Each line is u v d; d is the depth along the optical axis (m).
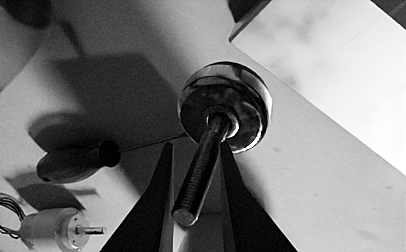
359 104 0.321
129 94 0.396
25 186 0.522
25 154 0.486
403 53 0.290
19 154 0.489
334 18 0.289
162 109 0.396
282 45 0.310
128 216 0.205
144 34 0.356
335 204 0.409
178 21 0.341
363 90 0.314
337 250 0.445
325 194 0.405
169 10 0.337
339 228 0.426
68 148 0.438
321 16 0.291
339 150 0.372
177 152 0.423
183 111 0.270
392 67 0.298
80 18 0.363
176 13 0.337
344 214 0.413
